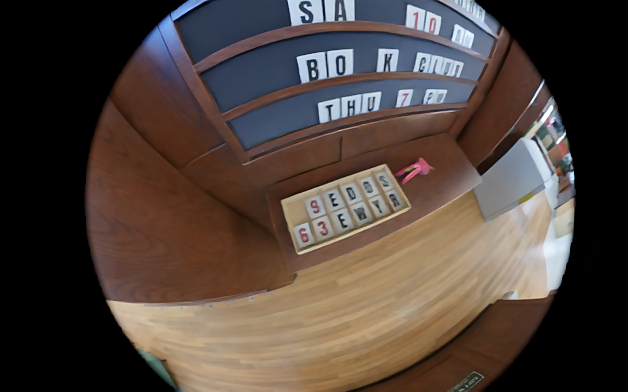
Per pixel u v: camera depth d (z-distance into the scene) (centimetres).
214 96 20.3
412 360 79.5
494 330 49.4
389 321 97.9
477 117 55.0
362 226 47.7
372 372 78.9
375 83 30.5
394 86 32.3
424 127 57.8
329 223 48.2
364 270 115.5
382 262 117.0
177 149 26.9
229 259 43.0
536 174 51.6
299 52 19.8
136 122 14.1
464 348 57.2
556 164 141.1
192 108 21.6
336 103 32.6
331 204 50.4
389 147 59.4
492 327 54.2
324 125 36.3
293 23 14.2
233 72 18.3
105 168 7.2
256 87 22.9
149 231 17.0
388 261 117.0
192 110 22.0
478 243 114.5
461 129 69.1
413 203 50.3
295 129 35.9
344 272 115.7
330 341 93.9
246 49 15.1
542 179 45.7
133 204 14.1
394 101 37.1
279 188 54.2
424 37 18.5
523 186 67.7
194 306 100.4
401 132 56.5
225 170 39.8
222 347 85.9
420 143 60.2
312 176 55.5
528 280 81.6
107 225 7.1
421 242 120.8
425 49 22.5
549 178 45.6
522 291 79.0
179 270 21.6
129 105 10.1
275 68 21.1
